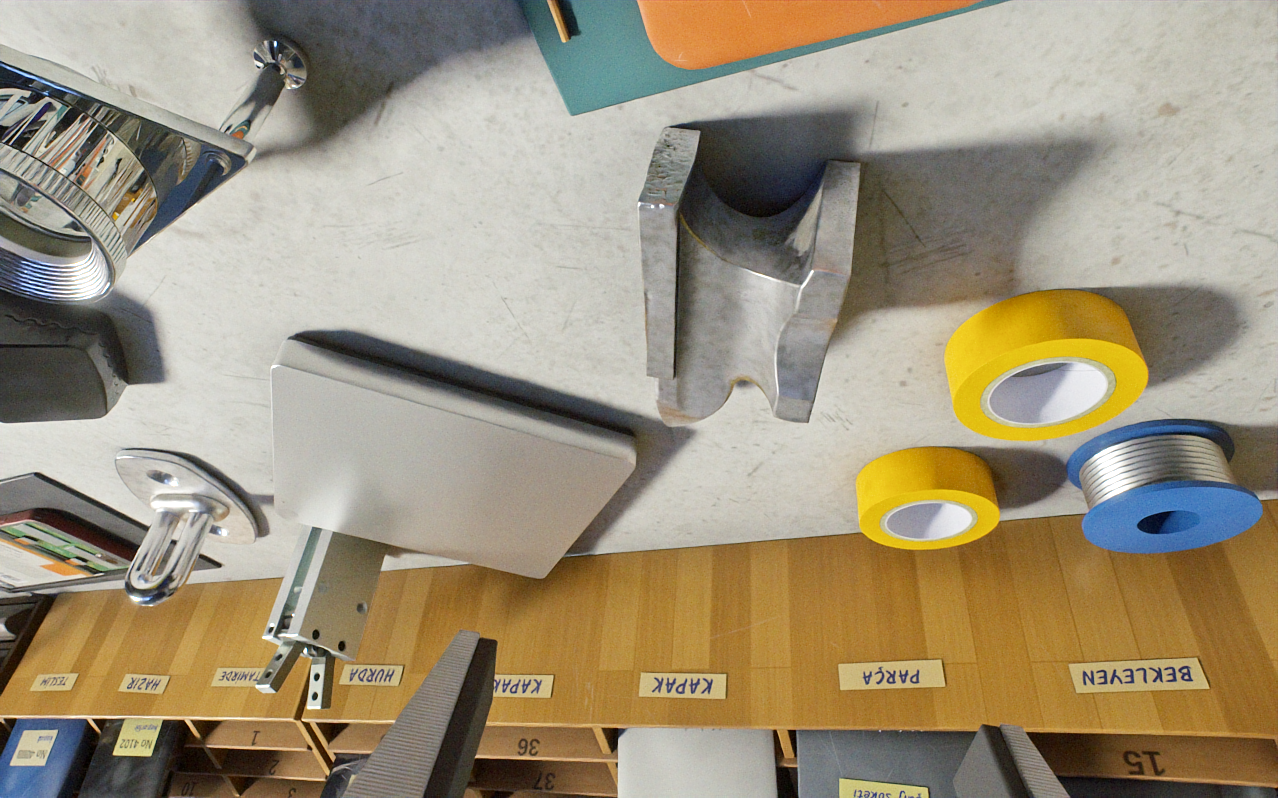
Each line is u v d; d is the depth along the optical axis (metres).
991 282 0.223
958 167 0.192
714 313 0.206
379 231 0.231
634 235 0.222
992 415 0.243
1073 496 0.315
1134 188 0.192
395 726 0.068
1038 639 0.304
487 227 0.225
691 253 0.189
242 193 0.224
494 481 0.321
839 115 0.184
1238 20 0.157
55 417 0.300
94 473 0.393
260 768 0.467
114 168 0.158
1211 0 0.155
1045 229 0.205
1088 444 0.281
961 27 0.163
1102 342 0.211
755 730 0.343
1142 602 0.298
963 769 0.080
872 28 0.154
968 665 0.309
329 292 0.256
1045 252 0.211
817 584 0.353
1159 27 0.160
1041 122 0.180
